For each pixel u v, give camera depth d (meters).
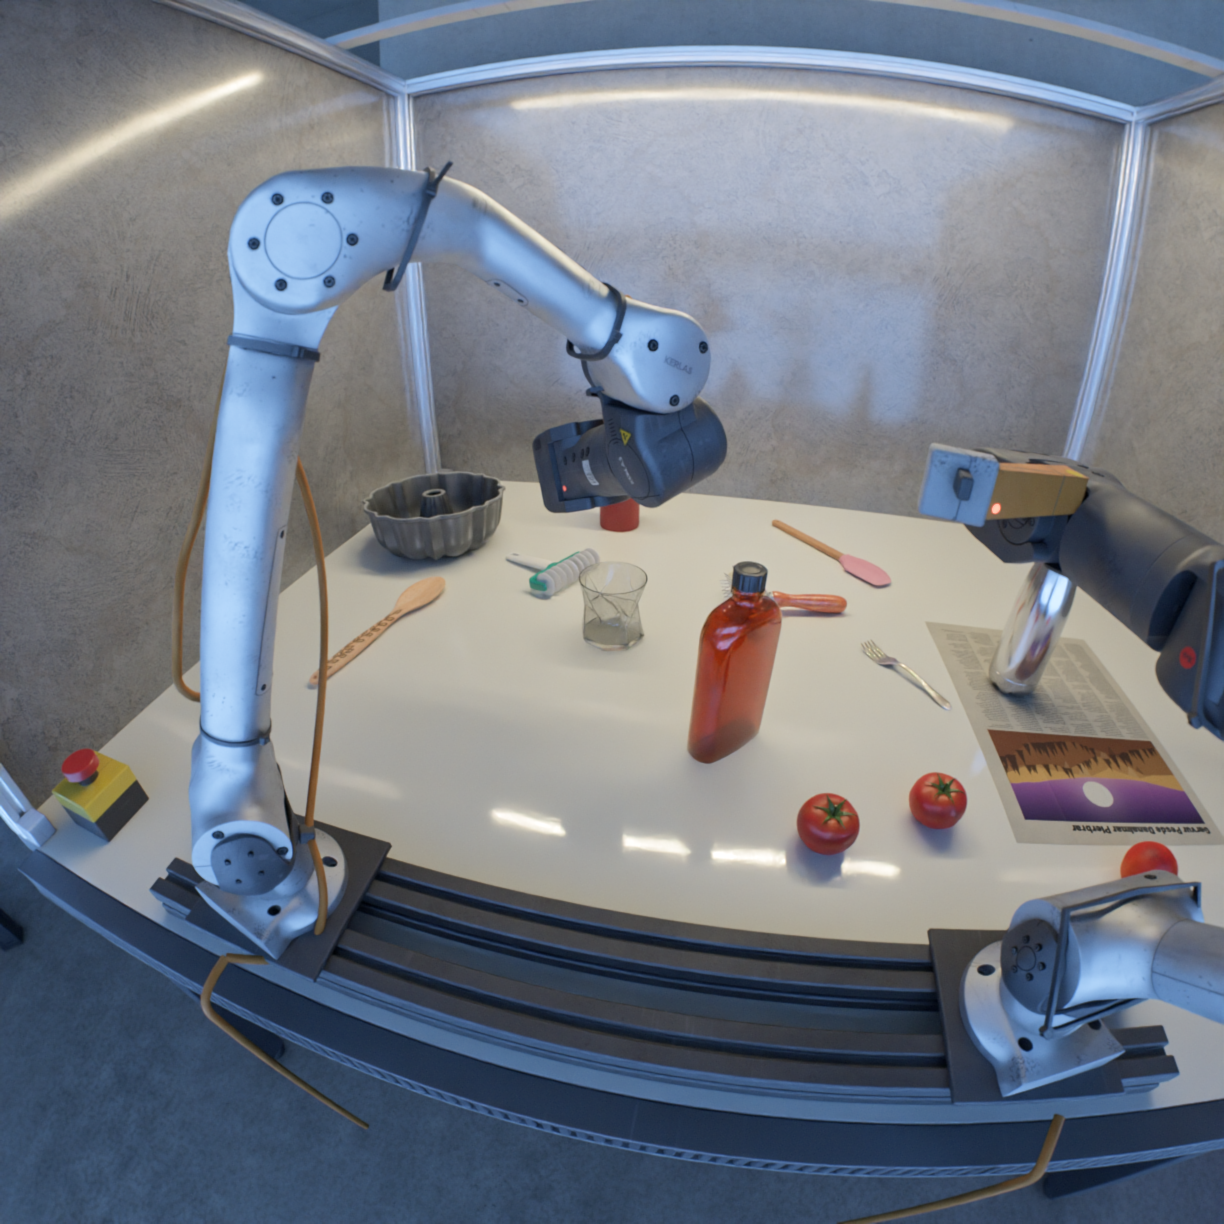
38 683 0.485
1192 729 0.559
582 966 0.385
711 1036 0.314
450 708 0.663
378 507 1.050
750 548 1.030
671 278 1.048
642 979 0.378
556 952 0.381
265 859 0.311
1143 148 0.647
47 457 0.471
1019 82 0.667
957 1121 0.267
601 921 0.393
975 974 0.311
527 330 1.164
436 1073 0.323
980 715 0.624
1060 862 0.434
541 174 0.986
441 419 1.313
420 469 1.334
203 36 0.488
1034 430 1.008
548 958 0.390
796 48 0.744
